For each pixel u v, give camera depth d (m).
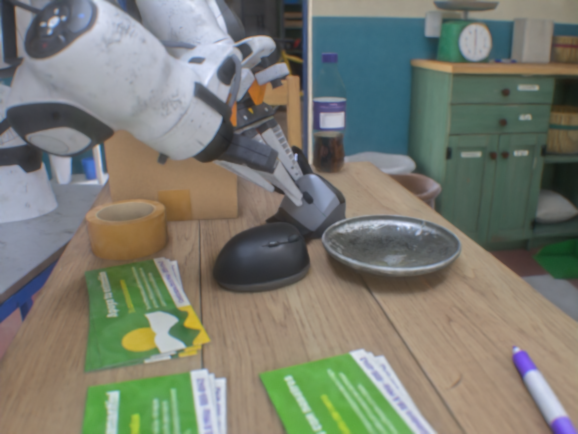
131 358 0.445
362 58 2.449
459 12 2.443
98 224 0.636
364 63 2.459
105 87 0.411
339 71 2.454
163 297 0.550
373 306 0.537
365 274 0.608
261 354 0.458
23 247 0.816
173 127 0.473
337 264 0.635
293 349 0.465
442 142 2.210
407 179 2.187
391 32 2.427
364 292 0.566
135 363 0.441
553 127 2.343
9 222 0.928
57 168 2.210
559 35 2.556
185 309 0.527
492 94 2.125
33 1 0.475
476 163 2.230
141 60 0.420
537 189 2.314
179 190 0.766
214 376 0.427
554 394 0.396
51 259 0.793
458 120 2.142
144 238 0.652
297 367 0.434
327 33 2.385
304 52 2.480
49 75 0.398
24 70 0.423
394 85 2.518
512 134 2.202
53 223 0.922
